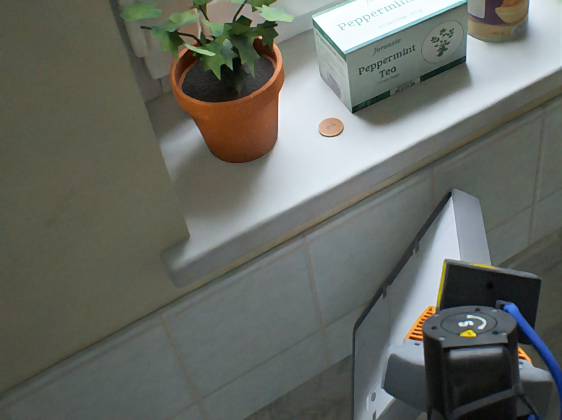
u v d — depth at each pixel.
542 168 0.964
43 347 0.695
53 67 0.546
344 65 0.766
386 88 0.808
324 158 0.766
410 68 0.809
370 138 0.780
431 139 0.781
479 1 0.835
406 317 0.791
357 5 0.800
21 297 0.649
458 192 0.805
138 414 0.811
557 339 1.035
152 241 0.692
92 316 0.706
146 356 0.765
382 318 0.848
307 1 0.843
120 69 0.575
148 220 0.676
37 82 0.546
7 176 0.576
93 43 0.552
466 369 0.464
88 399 0.755
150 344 0.758
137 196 0.654
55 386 0.720
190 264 0.698
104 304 0.705
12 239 0.611
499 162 0.904
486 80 0.825
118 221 0.658
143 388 0.791
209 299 0.767
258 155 0.769
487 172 0.903
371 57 0.771
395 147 0.770
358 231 0.834
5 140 0.558
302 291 0.842
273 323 0.847
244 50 0.700
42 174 0.591
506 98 0.810
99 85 0.574
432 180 0.853
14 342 0.673
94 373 0.739
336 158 0.765
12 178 0.579
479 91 0.815
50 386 0.716
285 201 0.734
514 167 0.928
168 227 0.693
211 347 0.813
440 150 0.844
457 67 0.842
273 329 0.854
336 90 0.817
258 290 0.800
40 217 0.613
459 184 0.886
